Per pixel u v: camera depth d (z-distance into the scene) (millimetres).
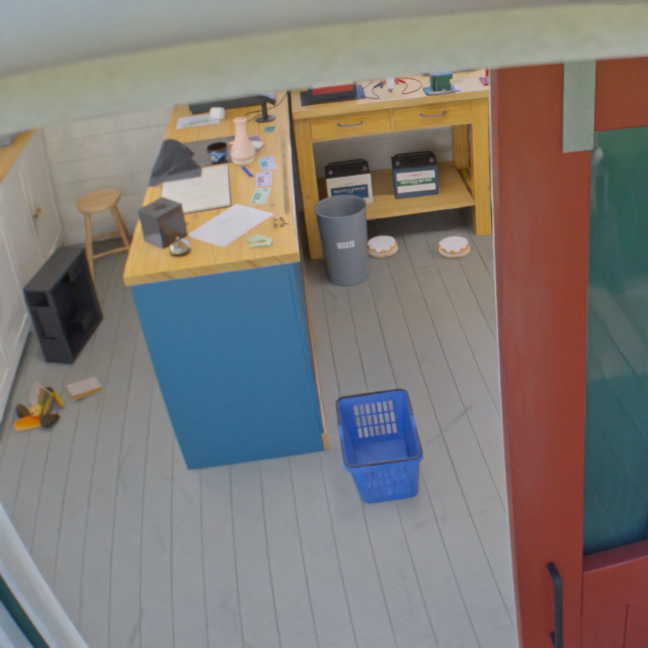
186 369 2826
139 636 2210
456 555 2764
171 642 2222
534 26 423
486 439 3343
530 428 1215
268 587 2526
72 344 3645
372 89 4485
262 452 3097
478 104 4588
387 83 4424
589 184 1078
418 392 3595
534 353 1159
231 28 297
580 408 1233
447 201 4832
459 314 4173
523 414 1199
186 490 2893
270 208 3094
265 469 3065
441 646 2394
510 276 1092
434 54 410
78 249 3681
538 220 1072
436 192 4897
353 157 5125
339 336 3942
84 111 350
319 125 4295
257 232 2915
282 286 2846
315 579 2592
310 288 4320
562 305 1142
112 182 4558
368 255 4669
